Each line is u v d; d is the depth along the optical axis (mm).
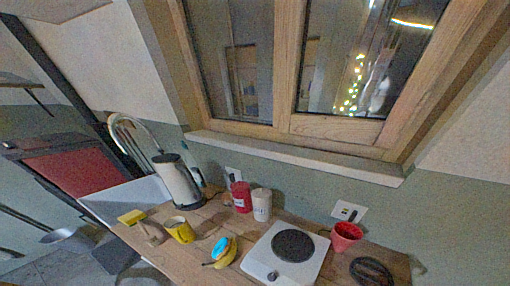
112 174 1100
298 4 321
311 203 566
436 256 453
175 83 574
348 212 500
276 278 367
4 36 923
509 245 343
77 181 971
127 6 417
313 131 477
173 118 638
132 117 654
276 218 627
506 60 210
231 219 614
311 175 483
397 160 434
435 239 420
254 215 602
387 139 398
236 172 659
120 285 1295
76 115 1225
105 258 1493
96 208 837
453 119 274
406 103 338
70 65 766
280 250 408
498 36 250
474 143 268
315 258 407
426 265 492
